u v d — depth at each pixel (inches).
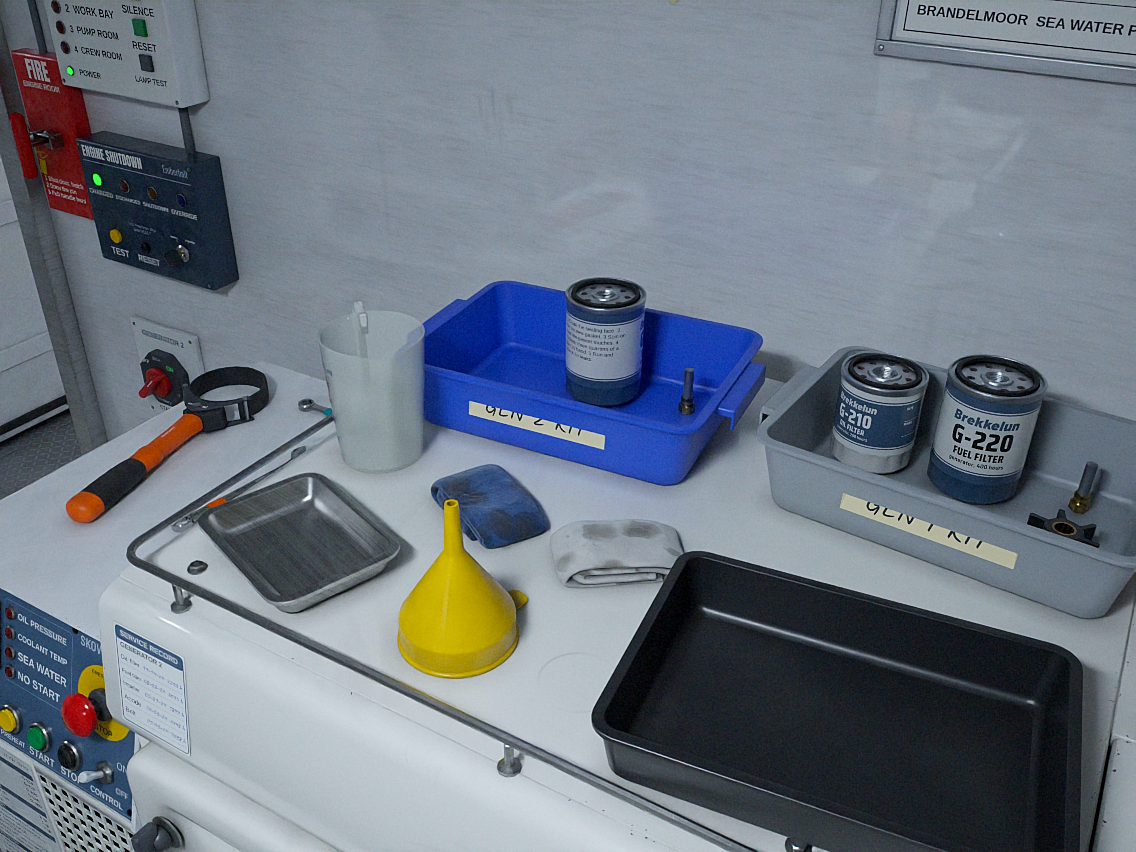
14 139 69.01
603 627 31.00
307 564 33.12
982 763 26.58
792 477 34.89
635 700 27.65
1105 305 40.04
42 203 71.98
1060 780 24.36
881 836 23.12
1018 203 40.02
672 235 48.35
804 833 24.23
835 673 29.26
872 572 33.35
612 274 51.02
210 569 33.10
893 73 40.25
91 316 75.88
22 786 42.62
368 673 27.71
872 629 29.44
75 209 69.12
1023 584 31.87
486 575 29.57
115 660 32.87
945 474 36.14
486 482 35.95
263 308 65.61
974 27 37.88
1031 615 31.67
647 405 42.02
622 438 36.58
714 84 44.10
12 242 114.84
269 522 35.00
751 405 42.43
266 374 52.82
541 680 29.11
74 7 59.04
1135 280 39.11
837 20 40.44
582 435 37.26
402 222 56.49
